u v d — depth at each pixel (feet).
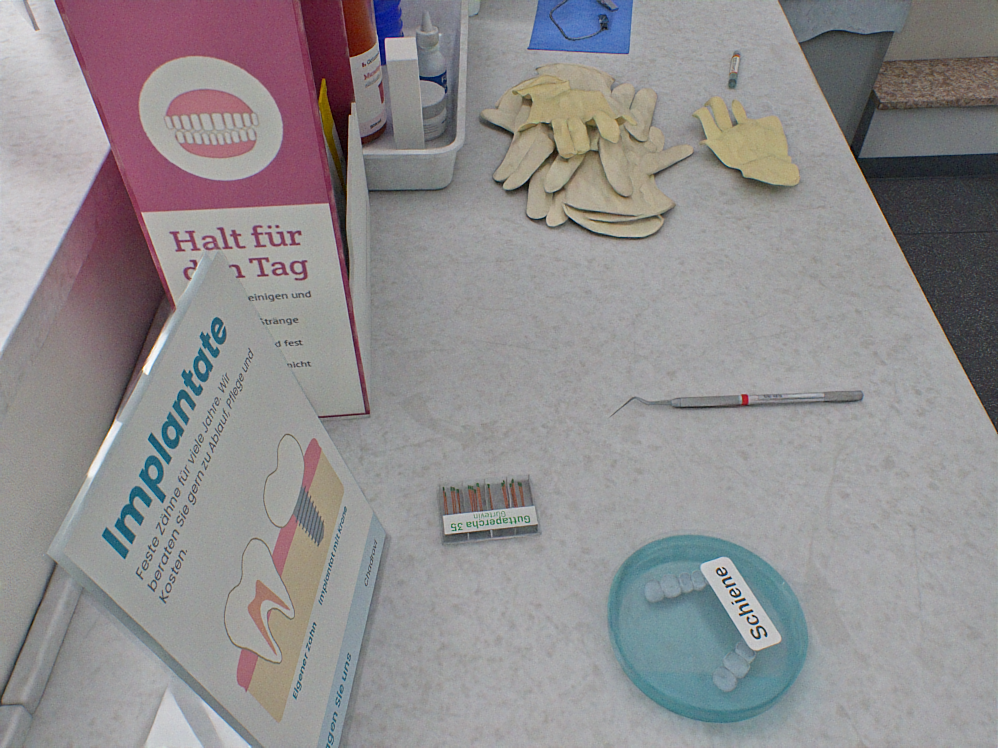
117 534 0.975
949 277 6.579
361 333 1.847
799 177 2.471
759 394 1.960
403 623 1.586
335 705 1.423
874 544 1.696
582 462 1.832
